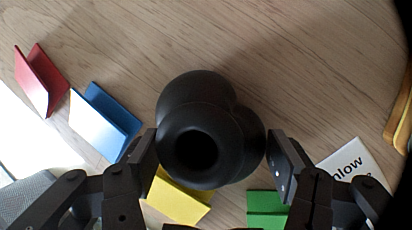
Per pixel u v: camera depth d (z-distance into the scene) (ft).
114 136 0.535
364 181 0.212
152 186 0.540
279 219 0.434
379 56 0.380
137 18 0.526
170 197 0.529
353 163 0.431
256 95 0.474
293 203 0.188
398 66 0.368
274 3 0.427
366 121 0.410
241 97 0.485
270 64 0.453
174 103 0.369
